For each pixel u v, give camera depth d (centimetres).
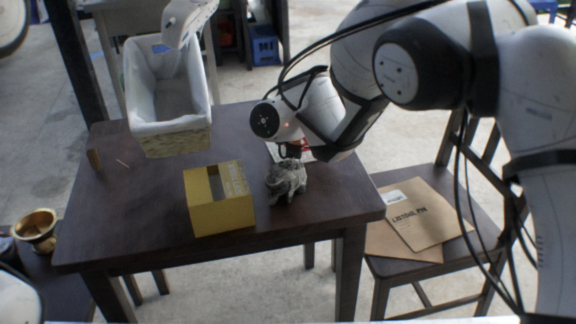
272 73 319.7
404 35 43.4
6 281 43.4
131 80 85.6
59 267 81.5
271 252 180.3
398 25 44.8
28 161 241.5
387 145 239.2
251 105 128.8
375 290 119.9
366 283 165.4
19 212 206.3
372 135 247.8
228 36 327.7
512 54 39.4
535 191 41.6
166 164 106.7
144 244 85.2
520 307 42.7
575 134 37.3
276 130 81.2
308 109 81.9
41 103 299.2
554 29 38.6
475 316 144.9
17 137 263.5
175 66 95.6
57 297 111.1
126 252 83.7
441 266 116.5
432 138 242.9
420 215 129.3
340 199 93.7
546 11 371.5
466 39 42.7
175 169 104.8
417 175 146.3
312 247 164.9
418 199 135.1
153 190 98.7
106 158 109.9
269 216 90.4
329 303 159.0
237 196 82.9
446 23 43.7
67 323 81.0
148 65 94.1
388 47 45.0
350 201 93.0
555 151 38.0
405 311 154.5
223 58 346.4
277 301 160.7
